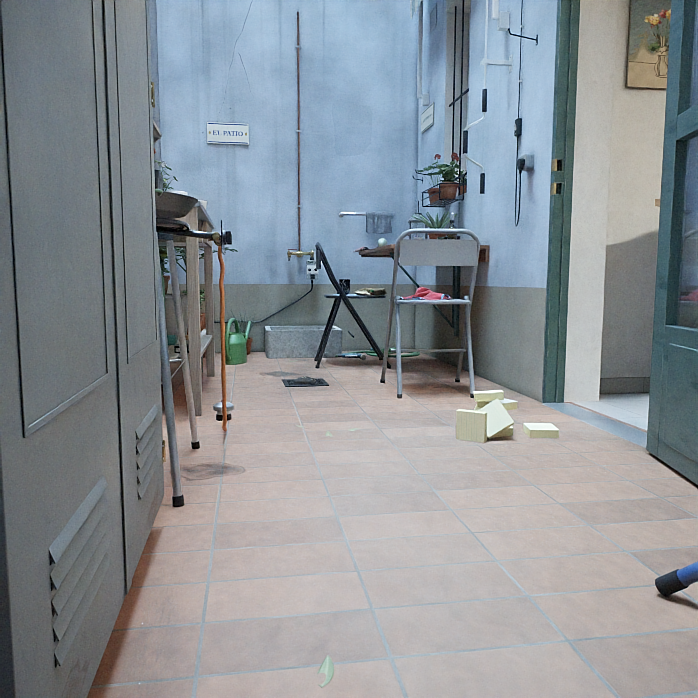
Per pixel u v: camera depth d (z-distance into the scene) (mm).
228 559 1244
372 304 4908
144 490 1101
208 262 3505
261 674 882
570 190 2718
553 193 2715
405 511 1504
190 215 2453
